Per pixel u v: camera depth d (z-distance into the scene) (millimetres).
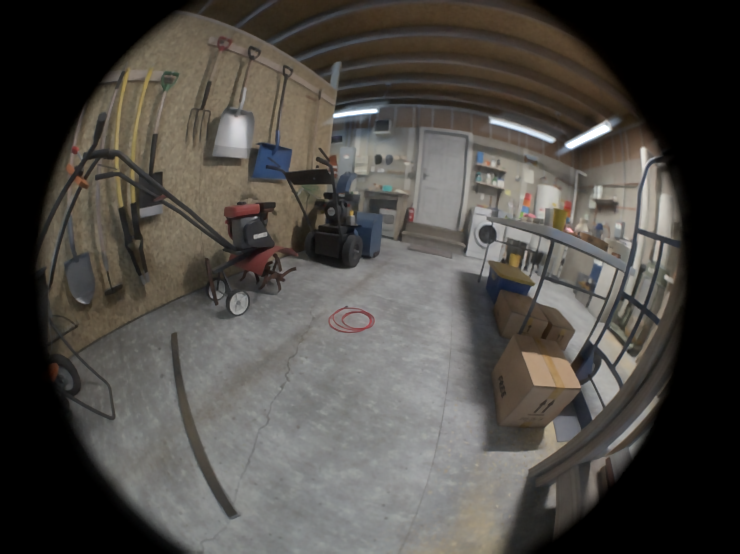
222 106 884
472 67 1457
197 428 385
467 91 2184
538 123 2007
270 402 592
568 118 1299
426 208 3835
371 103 3340
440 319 1246
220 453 342
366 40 1228
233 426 453
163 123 544
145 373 462
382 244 3229
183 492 148
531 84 1159
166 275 957
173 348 652
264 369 736
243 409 530
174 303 1023
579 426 316
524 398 424
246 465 339
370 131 3572
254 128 1264
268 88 1146
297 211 2193
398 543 163
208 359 697
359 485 351
